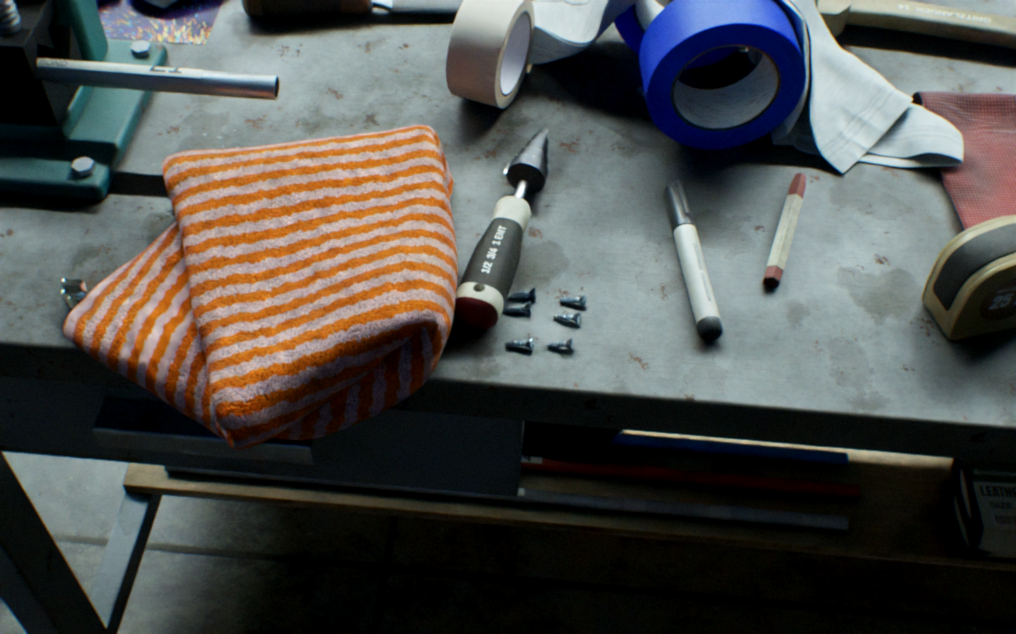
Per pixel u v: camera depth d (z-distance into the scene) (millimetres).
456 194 832
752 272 788
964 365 739
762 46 797
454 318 755
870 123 874
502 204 789
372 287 688
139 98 873
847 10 949
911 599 1583
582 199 832
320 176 762
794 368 734
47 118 816
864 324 760
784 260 783
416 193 749
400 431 824
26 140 833
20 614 1171
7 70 800
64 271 774
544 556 1613
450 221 752
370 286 689
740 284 781
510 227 773
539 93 911
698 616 1559
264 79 809
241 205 748
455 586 1579
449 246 732
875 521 1436
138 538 1422
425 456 847
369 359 678
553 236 806
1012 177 850
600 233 810
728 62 943
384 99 901
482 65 840
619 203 830
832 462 1480
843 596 1583
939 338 753
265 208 747
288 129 875
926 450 732
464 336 745
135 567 1420
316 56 935
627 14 907
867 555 1417
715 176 851
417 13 966
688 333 751
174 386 701
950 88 927
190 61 927
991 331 754
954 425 710
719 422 728
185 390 700
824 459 1479
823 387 724
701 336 741
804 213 828
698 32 786
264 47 941
